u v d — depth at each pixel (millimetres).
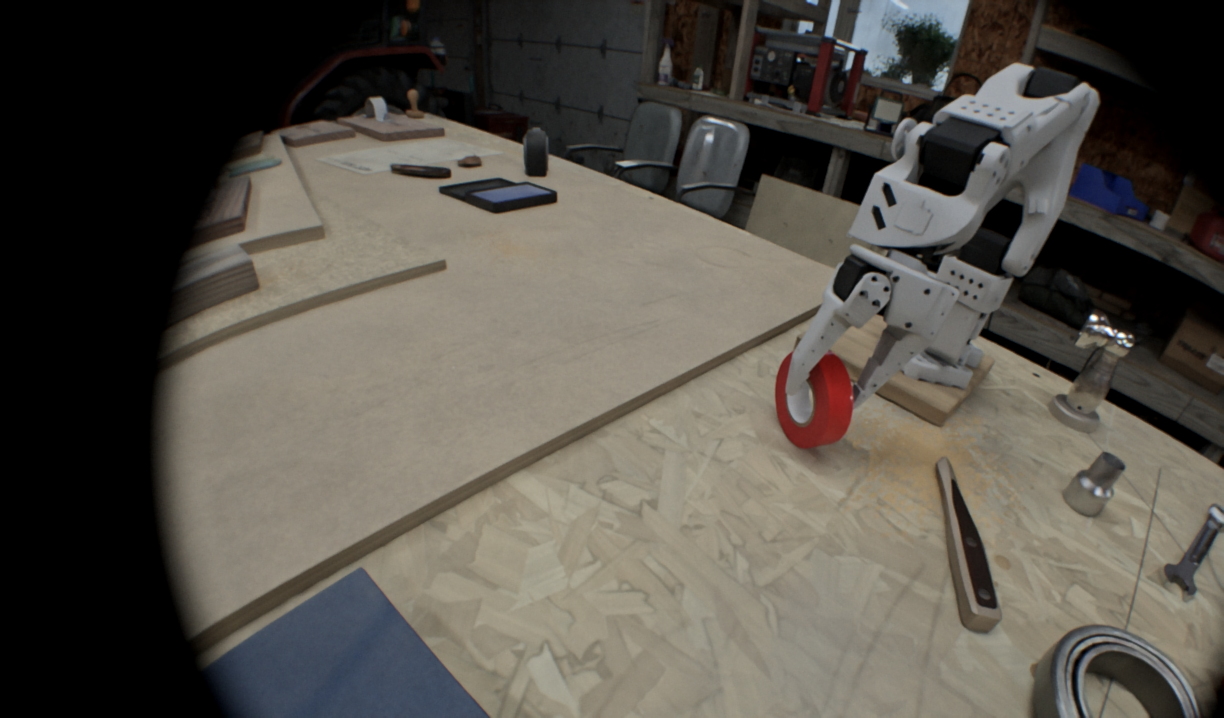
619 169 2703
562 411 331
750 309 504
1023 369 527
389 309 404
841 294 292
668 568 262
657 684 214
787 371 352
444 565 241
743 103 2645
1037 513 341
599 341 410
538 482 295
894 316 281
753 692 217
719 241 661
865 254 273
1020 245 343
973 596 258
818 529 299
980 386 478
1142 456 428
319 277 411
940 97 2135
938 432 401
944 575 285
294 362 329
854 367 436
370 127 974
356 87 2590
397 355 353
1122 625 271
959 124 254
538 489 291
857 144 2376
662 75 2927
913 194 264
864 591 269
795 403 360
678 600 248
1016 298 2378
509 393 338
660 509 293
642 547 270
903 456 368
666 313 468
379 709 162
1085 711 201
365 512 243
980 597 258
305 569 212
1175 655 257
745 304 512
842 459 356
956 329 395
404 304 413
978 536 294
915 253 282
